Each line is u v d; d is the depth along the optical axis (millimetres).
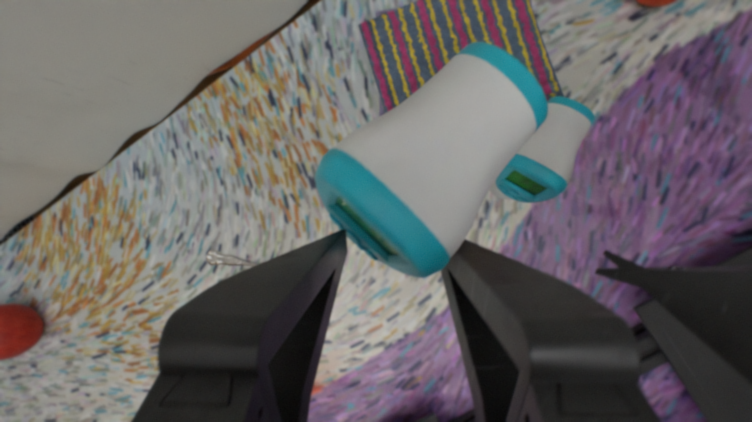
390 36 380
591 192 391
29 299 510
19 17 273
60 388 507
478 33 366
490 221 408
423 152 101
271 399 79
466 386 419
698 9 369
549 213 398
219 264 462
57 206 498
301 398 100
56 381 508
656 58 377
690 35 371
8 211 469
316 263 106
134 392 488
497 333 84
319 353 116
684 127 375
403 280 426
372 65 384
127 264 484
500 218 406
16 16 271
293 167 443
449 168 101
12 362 518
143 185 476
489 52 109
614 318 71
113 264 487
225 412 66
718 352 96
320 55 433
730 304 97
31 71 312
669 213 380
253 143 450
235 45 433
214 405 67
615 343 68
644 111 380
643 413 64
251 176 452
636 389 67
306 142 439
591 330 69
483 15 364
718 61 368
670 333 350
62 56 318
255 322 73
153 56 381
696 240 376
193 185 465
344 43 428
